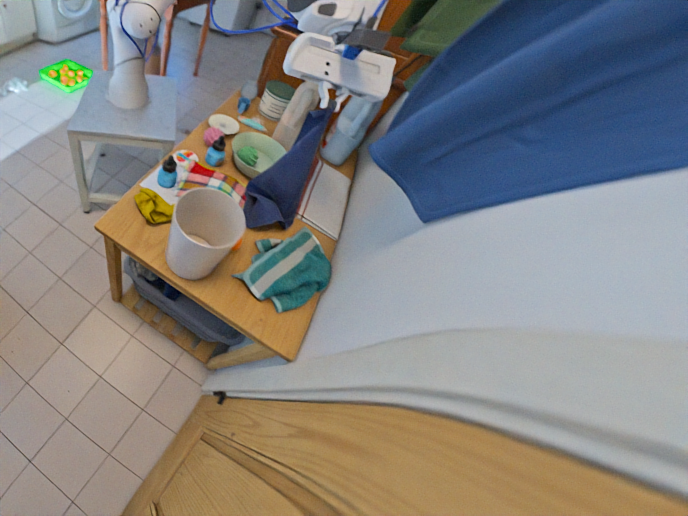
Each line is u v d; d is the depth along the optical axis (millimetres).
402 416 222
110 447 846
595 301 183
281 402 445
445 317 241
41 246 1252
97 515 727
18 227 1297
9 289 1131
